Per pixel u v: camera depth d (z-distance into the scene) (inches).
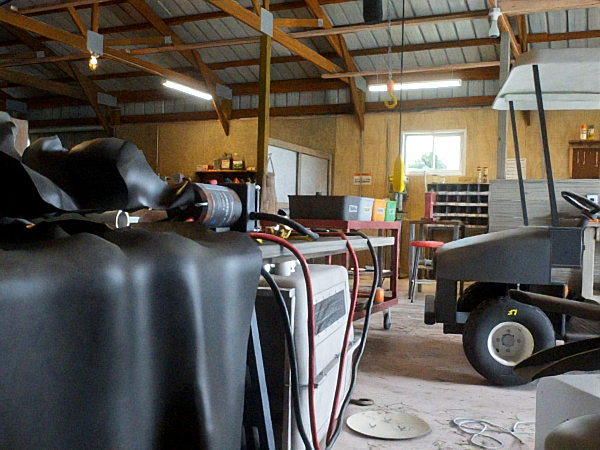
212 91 403.54
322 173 382.10
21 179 20.07
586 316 23.46
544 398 59.65
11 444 16.68
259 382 55.56
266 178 270.13
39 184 19.65
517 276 122.35
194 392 23.24
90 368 19.14
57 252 18.57
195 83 388.89
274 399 103.80
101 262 19.16
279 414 98.42
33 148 22.96
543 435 59.66
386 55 362.97
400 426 98.53
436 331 185.52
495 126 350.83
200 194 36.07
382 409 107.27
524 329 122.40
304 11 334.92
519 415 106.12
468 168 356.91
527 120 341.66
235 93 427.25
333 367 86.94
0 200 19.57
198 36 374.89
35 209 20.28
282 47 372.07
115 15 367.92
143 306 21.85
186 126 436.12
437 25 329.59
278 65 392.59
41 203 20.36
